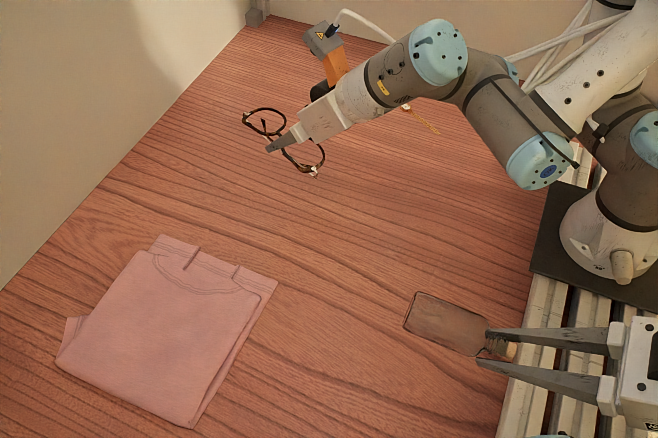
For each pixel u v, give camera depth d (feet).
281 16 3.928
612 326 1.514
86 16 2.485
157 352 2.334
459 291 2.573
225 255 2.676
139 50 2.899
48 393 2.250
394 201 2.901
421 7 3.450
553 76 1.998
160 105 3.232
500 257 2.694
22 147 2.387
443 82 1.828
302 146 3.140
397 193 2.936
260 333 2.427
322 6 3.732
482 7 3.294
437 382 2.303
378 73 1.928
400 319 2.480
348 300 2.535
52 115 2.487
